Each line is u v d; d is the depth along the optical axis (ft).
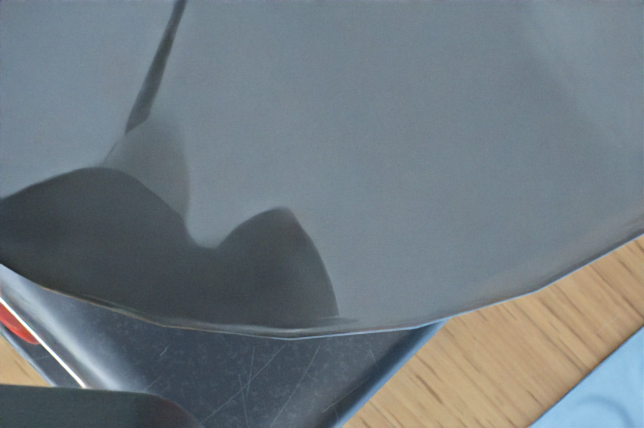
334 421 0.893
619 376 1.472
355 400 0.894
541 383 1.484
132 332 0.882
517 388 1.484
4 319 0.982
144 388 0.883
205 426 0.880
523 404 1.483
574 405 1.471
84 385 0.921
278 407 0.880
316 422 0.887
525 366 1.484
